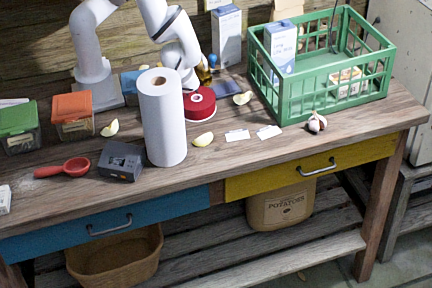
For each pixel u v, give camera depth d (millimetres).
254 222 1952
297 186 1859
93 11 1458
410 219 2084
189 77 1429
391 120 1488
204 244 1950
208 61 1769
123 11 1686
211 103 1515
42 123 1535
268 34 1524
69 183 1337
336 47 1763
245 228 2001
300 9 1706
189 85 1457
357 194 2445
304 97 1440
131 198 1308
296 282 2088
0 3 1537
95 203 1280
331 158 1512
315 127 1434
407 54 1723
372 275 2100
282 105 1427
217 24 1633
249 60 1639
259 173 1450
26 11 1575
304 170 1508
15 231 1246
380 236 1903
